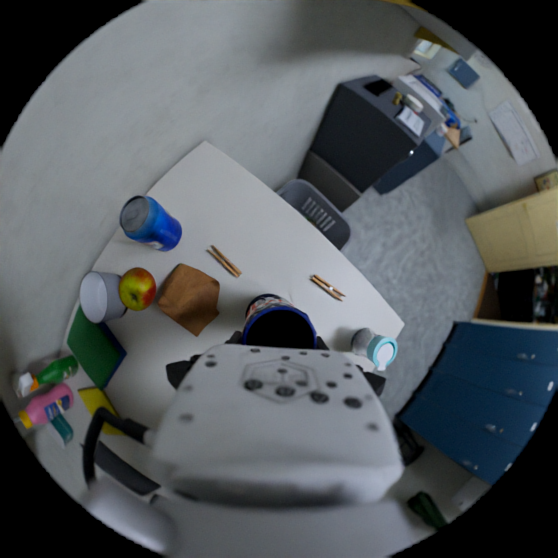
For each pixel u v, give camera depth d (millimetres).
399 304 1338
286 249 338
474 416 522
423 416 979
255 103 346
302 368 94
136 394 282
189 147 326
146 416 279
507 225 921
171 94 175
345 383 80
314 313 336
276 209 341
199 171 329
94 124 107
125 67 68
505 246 1080
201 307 290
